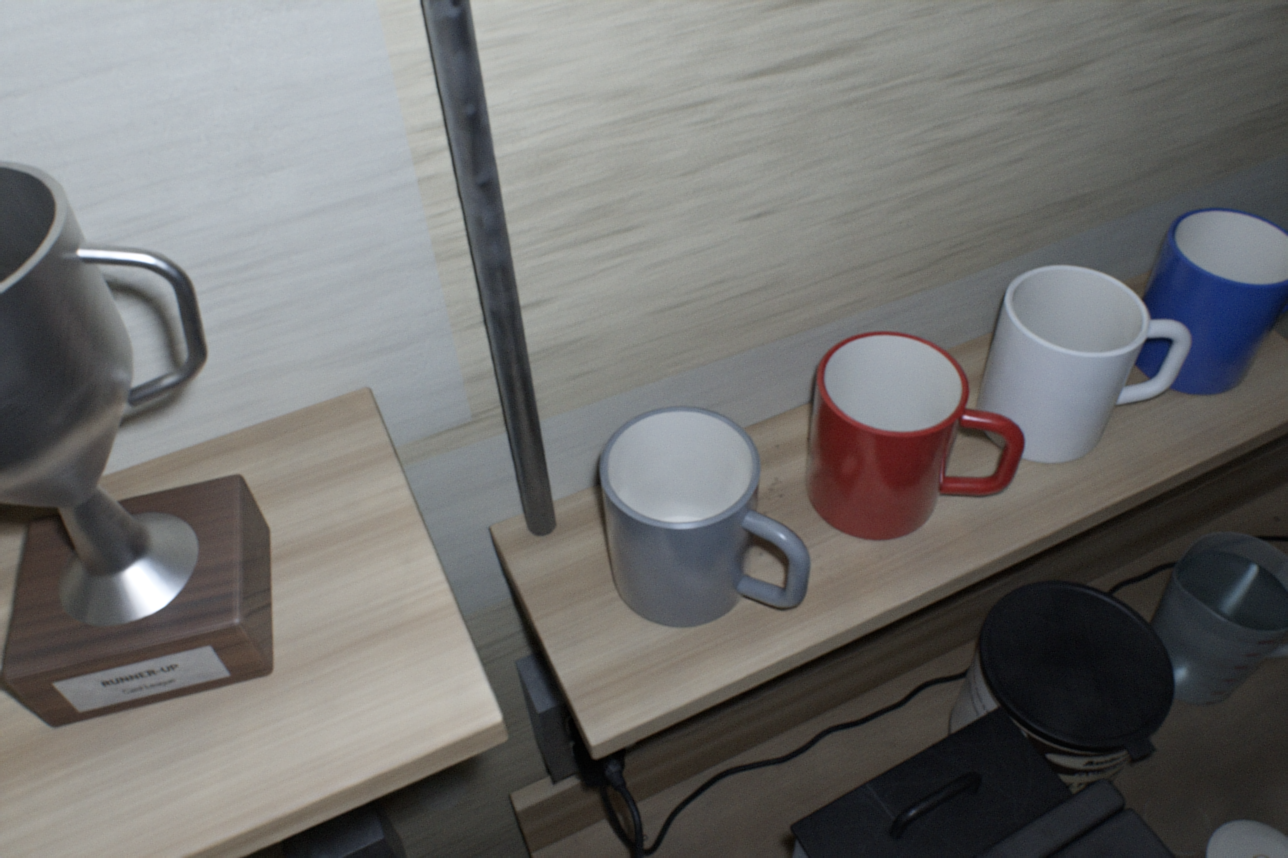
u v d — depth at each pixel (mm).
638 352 568
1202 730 956
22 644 352
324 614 404
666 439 550
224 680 378
